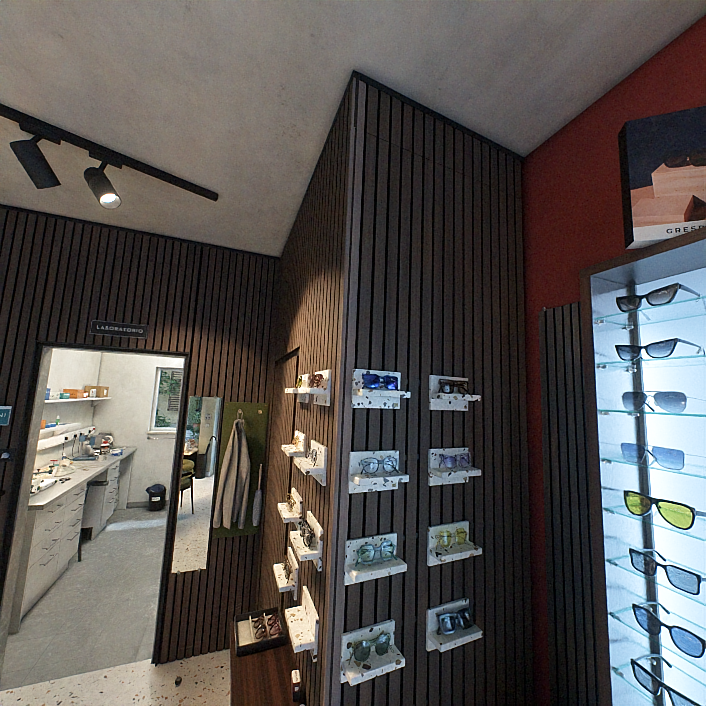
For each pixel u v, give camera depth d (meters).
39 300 2.092
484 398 1.241
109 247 2.263
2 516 1.926
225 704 1.886
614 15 0.934
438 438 1.129
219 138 1.453
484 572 1.169
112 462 3.941
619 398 0.930
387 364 1.068
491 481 1.216
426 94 1.201
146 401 5.092
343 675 0.897
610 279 0.960
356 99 1.113
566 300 1.240
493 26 0.974
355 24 0.984
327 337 1.154
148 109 1.317
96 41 1.065
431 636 1.011
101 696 1.902
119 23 1.010
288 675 1.124
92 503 3.848
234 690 1.059
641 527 0.908
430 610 1.036
